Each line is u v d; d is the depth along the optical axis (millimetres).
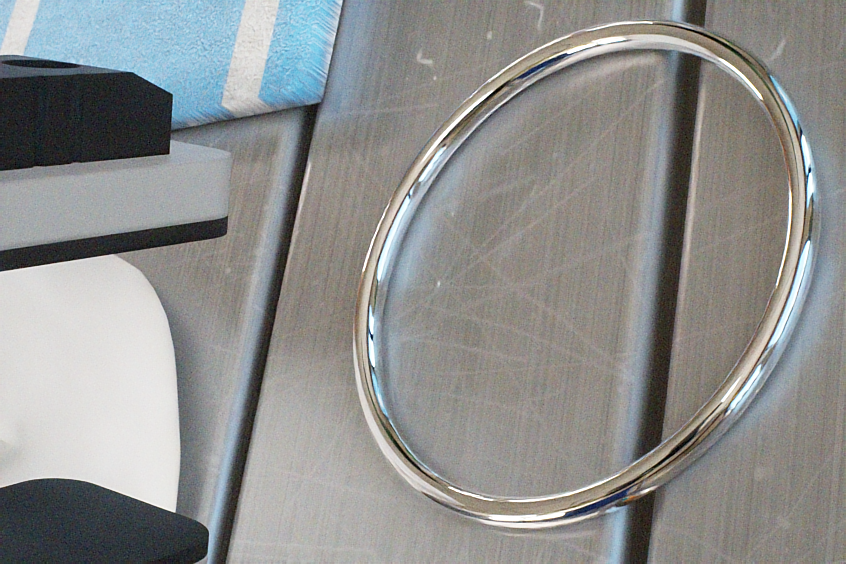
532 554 209
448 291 236
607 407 211
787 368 196
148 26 303
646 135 224
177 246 280
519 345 224
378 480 231
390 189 252
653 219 219
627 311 215
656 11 232
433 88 255
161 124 144
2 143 130
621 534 204
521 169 237
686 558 195
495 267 232
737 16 222
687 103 228
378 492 230
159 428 251
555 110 237
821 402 191
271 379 253
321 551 232
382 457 232
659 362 214
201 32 291
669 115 225
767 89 209
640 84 228
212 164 144
